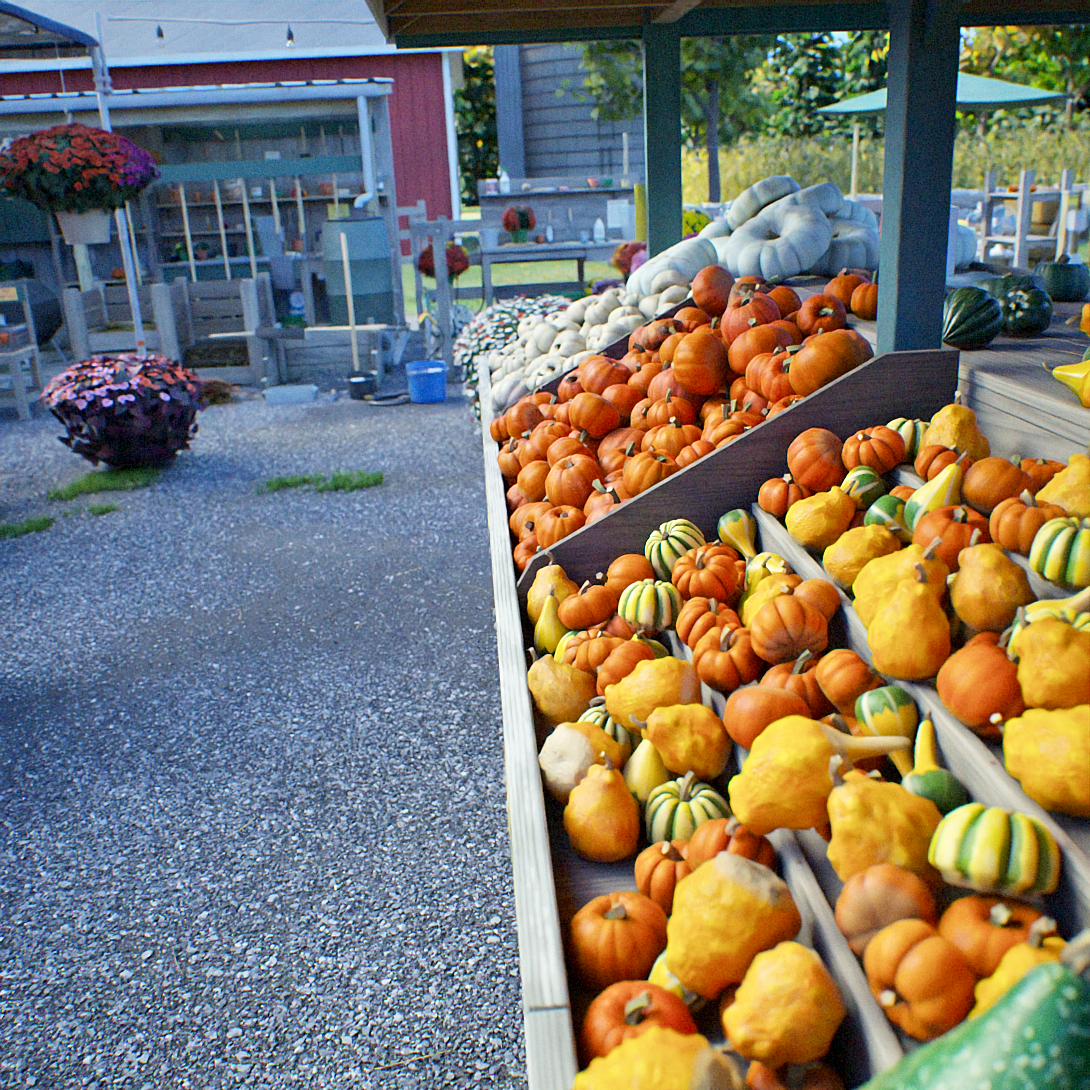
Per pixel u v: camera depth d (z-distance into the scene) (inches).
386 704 133.68
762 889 36.40
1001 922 33.80
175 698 137.81
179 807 113.16
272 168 371.00
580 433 95.07
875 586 50.04
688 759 48.28
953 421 63.71
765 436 71.34
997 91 358.81
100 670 147.03
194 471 251.33
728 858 37.55
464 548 189.48
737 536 70.75
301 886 99.09
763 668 55.10
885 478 67.48
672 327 104.42
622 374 107.44
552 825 51.44
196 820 110.65
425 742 123.62
